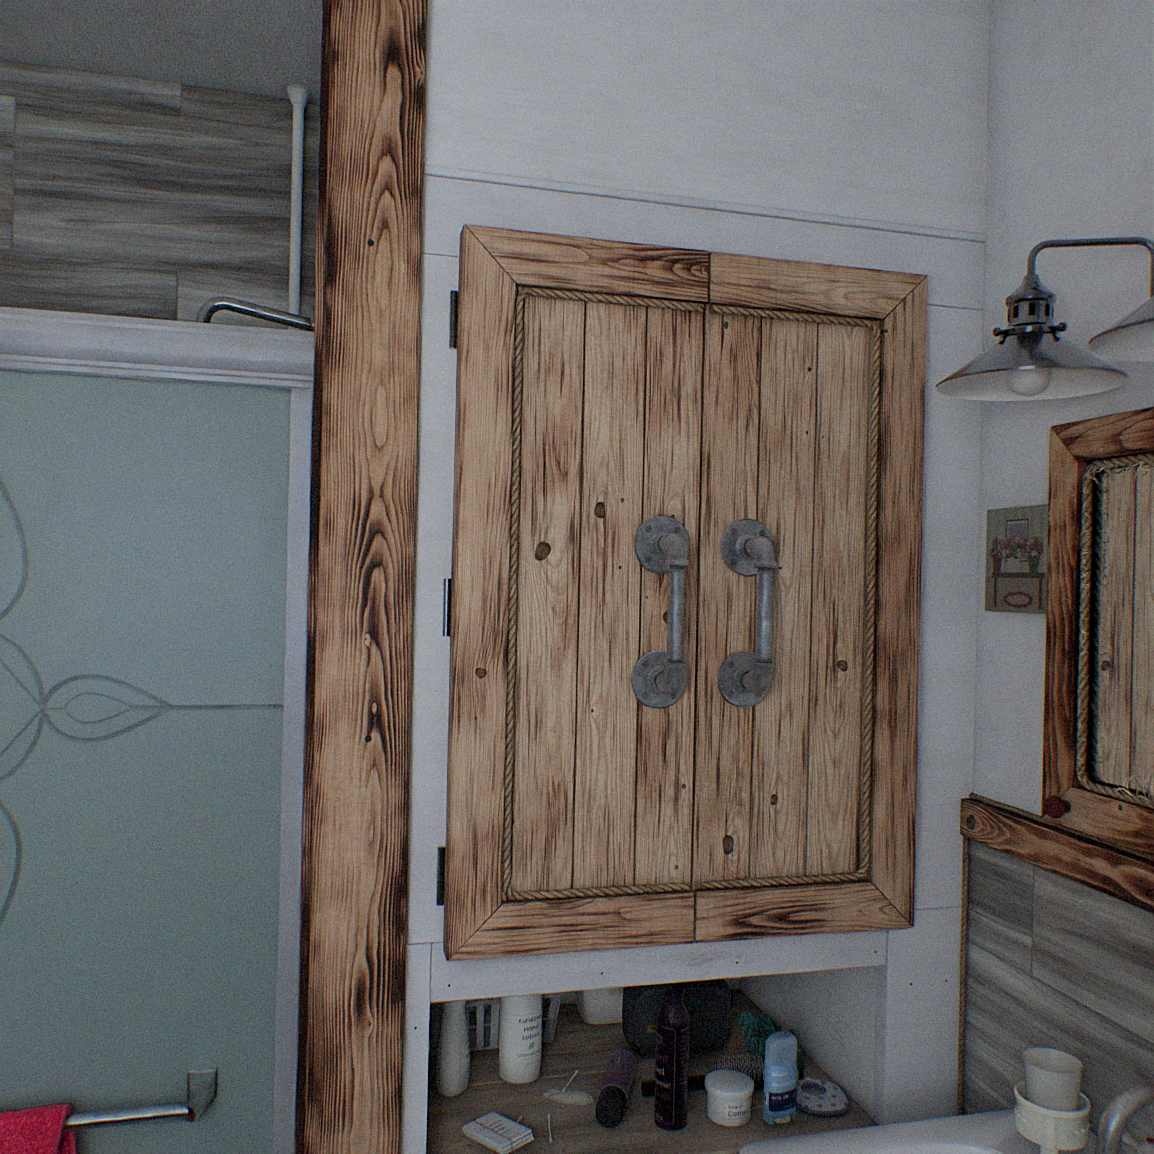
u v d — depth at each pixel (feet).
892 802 4.847
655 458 4.593
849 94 4.945
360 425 4.290
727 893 4.635
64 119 6.714
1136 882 4.003
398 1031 4.339
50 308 6.696
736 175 4.798
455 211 4.454
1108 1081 4.177
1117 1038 4.136
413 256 4.344
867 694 4.835
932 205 5.063
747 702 4.690
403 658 4.339
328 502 4.258
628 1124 4.980
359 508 4.290
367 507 4.299
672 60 4.715
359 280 4.287
